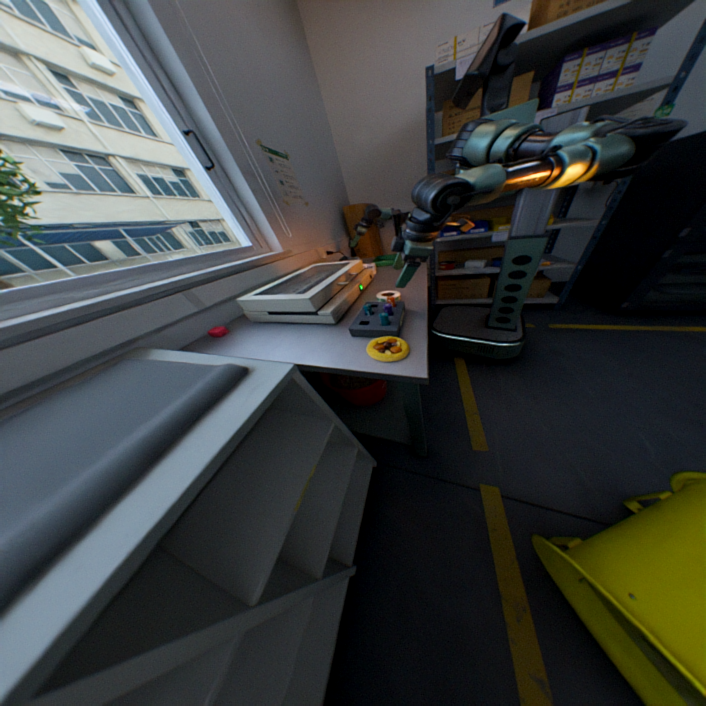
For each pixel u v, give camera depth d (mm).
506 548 496
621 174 327
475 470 651
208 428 210
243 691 271
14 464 199
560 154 291
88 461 190
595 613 369
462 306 1323
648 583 292
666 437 659
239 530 281
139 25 506
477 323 1108
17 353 299
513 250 757
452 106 952
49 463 194
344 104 1281
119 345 415
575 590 385
